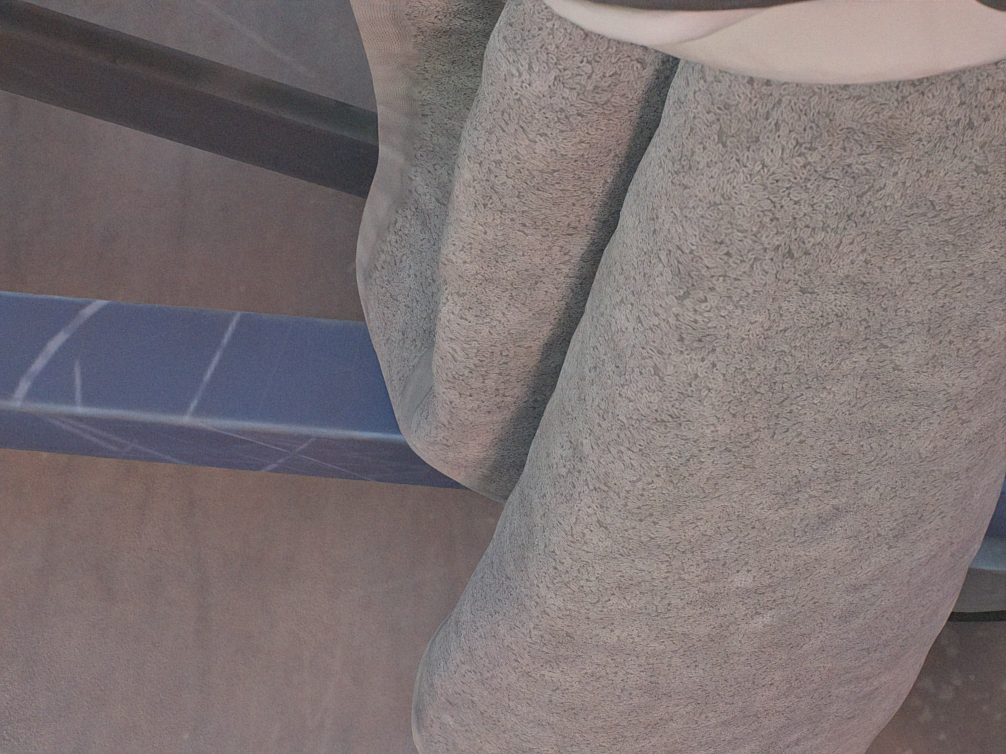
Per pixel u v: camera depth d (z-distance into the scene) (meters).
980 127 0.303
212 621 0.834
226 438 0.661
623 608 0.439
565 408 0.403
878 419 0.379
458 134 0.472
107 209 0.900
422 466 0.668
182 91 0.576
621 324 0.361
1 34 0.556
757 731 0.540
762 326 0.343
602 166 0.353
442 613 0.834
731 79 0.301
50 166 0.907
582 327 0.391
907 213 0.320
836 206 0.317
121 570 0.842
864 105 0.297
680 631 0.453
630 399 0.370
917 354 0.359
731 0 0.088
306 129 0.590
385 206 0.515
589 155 0.348
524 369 0.431
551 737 0.519
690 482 0.387
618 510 0.399
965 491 0.433
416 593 0.837
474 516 0.848
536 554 0.439
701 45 0.114
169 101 0.582
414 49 0.409
